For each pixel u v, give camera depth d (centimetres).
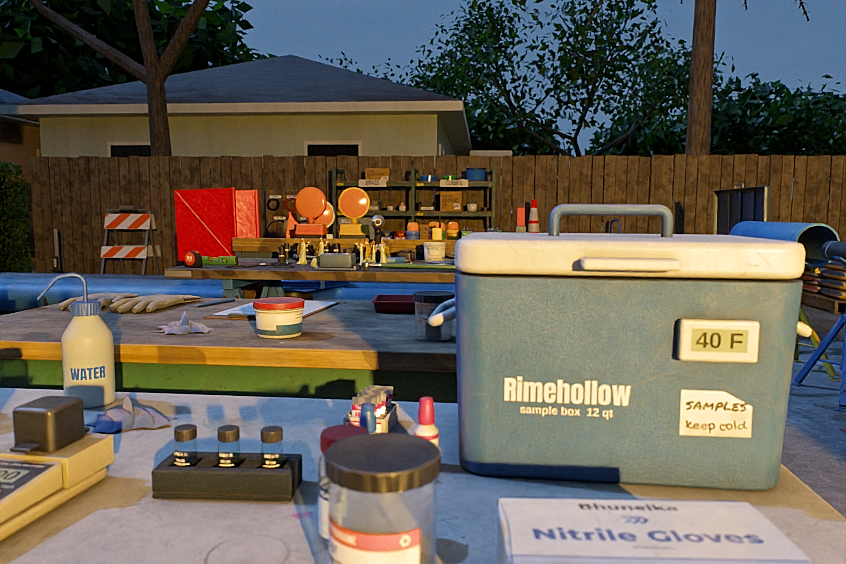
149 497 70.4
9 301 618.9
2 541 60.9
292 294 443.4
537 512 53.1
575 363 72.9
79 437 73.0
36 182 915.4
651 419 72.7
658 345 71.5
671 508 53.9
